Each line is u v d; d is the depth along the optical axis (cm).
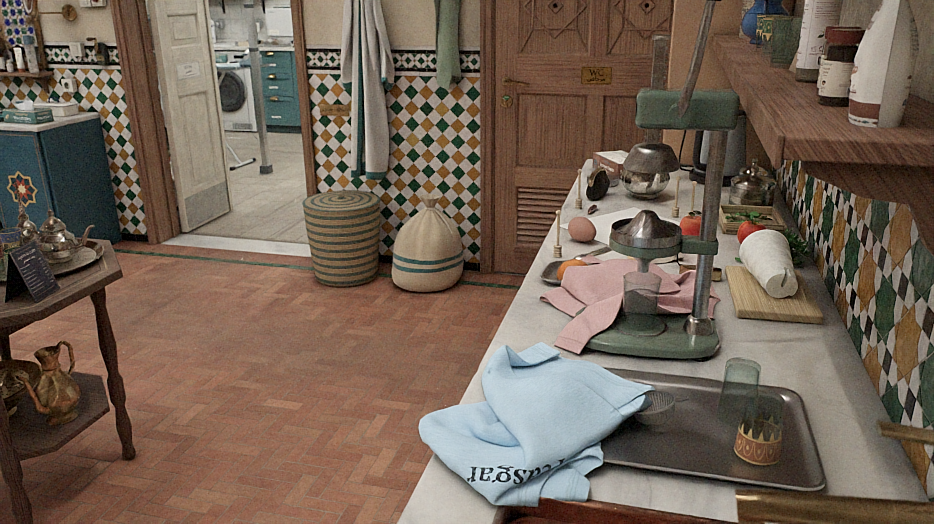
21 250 193.3
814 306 139.1
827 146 80.2
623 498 90.6
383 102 383.4
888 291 111.8
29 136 401.5
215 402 284.3
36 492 234.5
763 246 148.0
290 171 637.4
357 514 223.3
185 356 319.9
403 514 88.4
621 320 132.7
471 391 114.7
